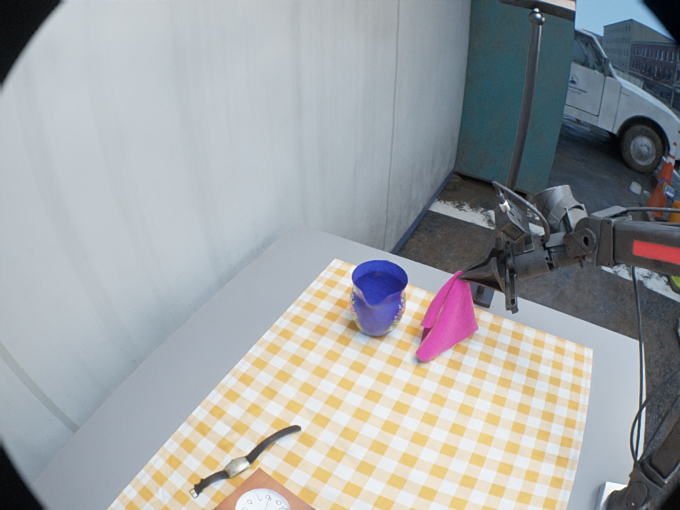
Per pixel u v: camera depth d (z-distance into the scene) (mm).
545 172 2699
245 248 891
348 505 418
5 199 303
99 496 362
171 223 648
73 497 341
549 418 510
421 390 573
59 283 438
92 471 394
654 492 244
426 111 1842
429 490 434
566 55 2008
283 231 1030
